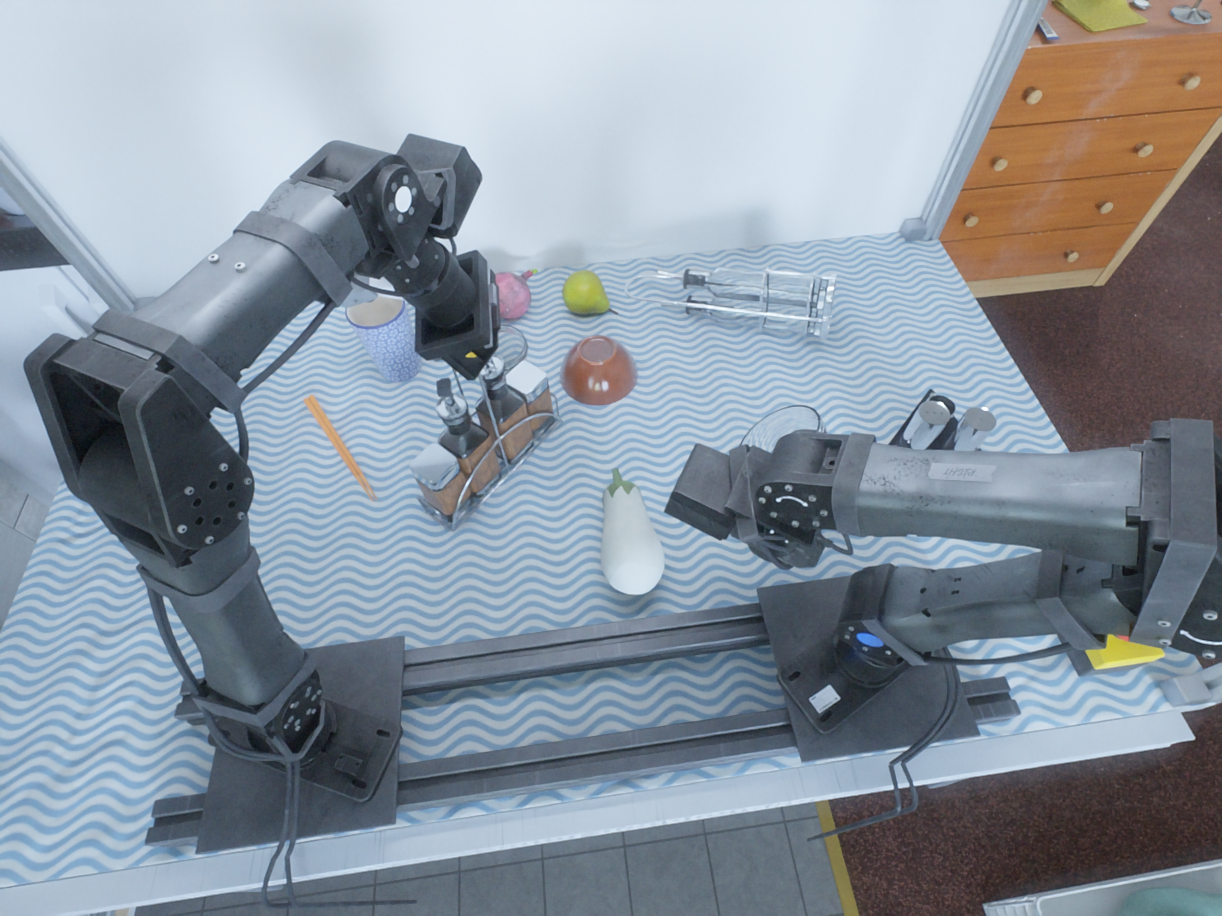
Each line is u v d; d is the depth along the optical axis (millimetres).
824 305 939
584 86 897
